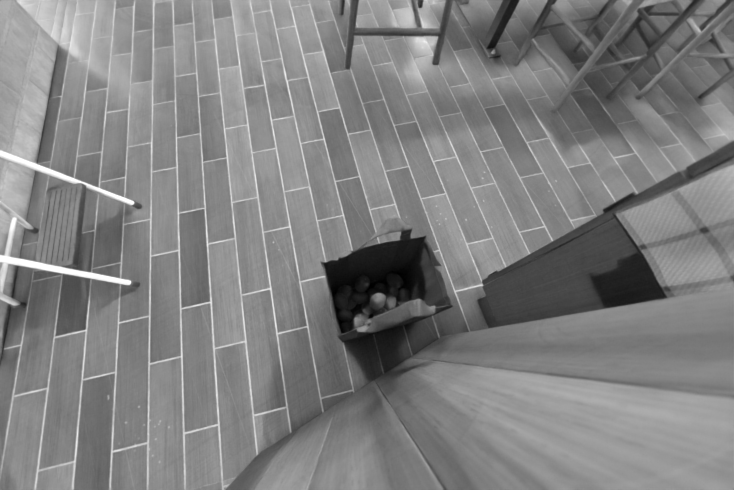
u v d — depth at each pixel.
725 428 0.127
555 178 1.234
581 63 1.474
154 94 1.432
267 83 1.450
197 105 1.403
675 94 1.394
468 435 0.251
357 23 1.604
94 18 1.646
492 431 0.234
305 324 1.031
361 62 1.495
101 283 1.093
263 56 1.519
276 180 1.246
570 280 0.598
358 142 1.313
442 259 1.111
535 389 0.259
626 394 0.184
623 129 1.322
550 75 1.447
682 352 0.191
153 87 1.449
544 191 1.212
